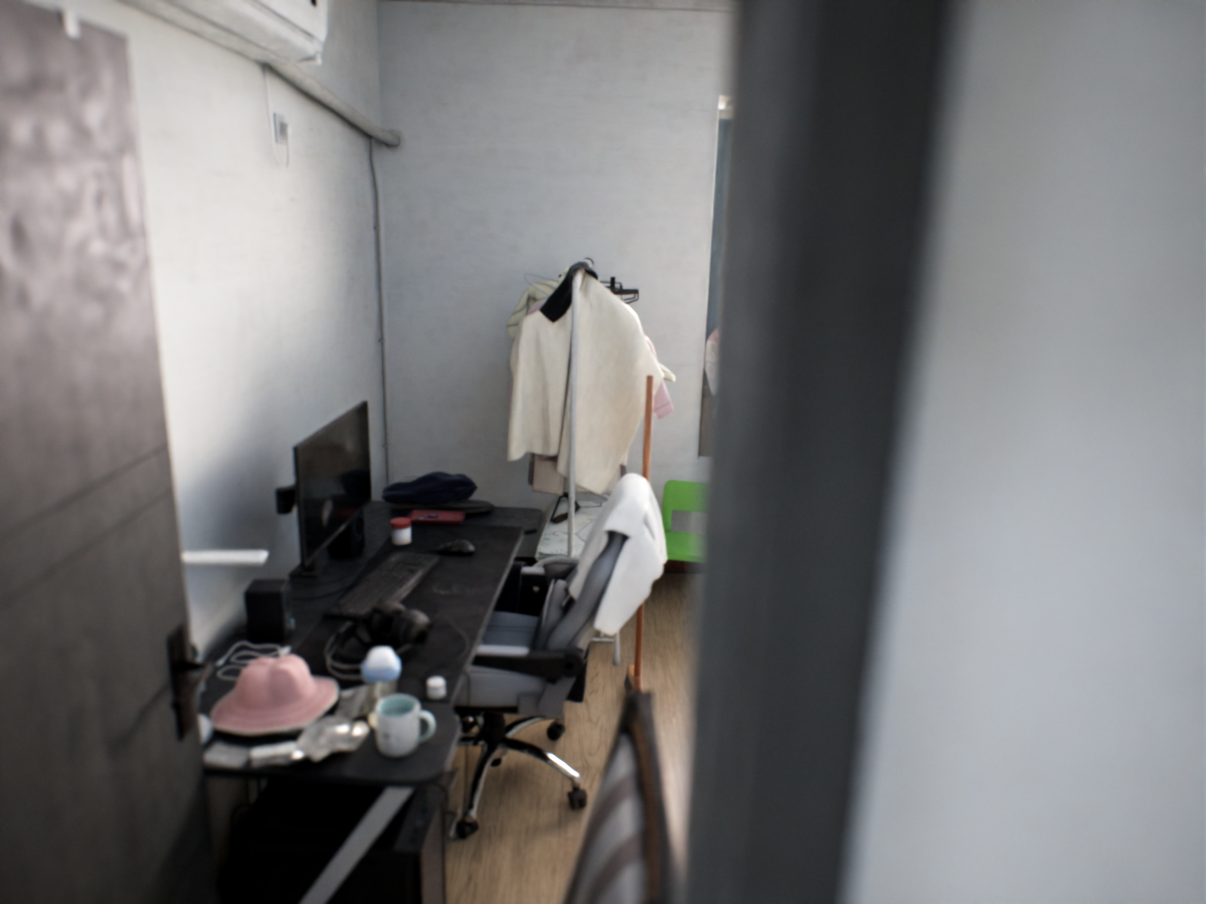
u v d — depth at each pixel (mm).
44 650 1162
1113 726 484
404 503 3142
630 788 1309
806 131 387
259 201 2504
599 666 3600
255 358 2500
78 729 1246
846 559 442
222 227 2252
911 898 512
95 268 1263
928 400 433
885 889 510
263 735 1798
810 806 480
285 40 2191
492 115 3954
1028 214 410
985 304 421
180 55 1999
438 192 4039
